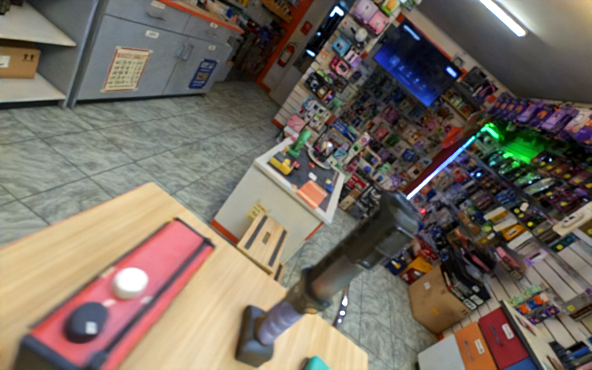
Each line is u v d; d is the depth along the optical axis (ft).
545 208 8.654
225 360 1.331
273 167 5.449
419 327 8.490
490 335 5.730
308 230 5.540
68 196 4.560
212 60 9.266
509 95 11.785
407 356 7.095
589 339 5.153
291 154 6.534
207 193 6.827
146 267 1.019
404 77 11.173
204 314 1.432
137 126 6.984
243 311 1.590
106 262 1.315
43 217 4.092
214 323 1.431
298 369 1.539
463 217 10.608
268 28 14.591
